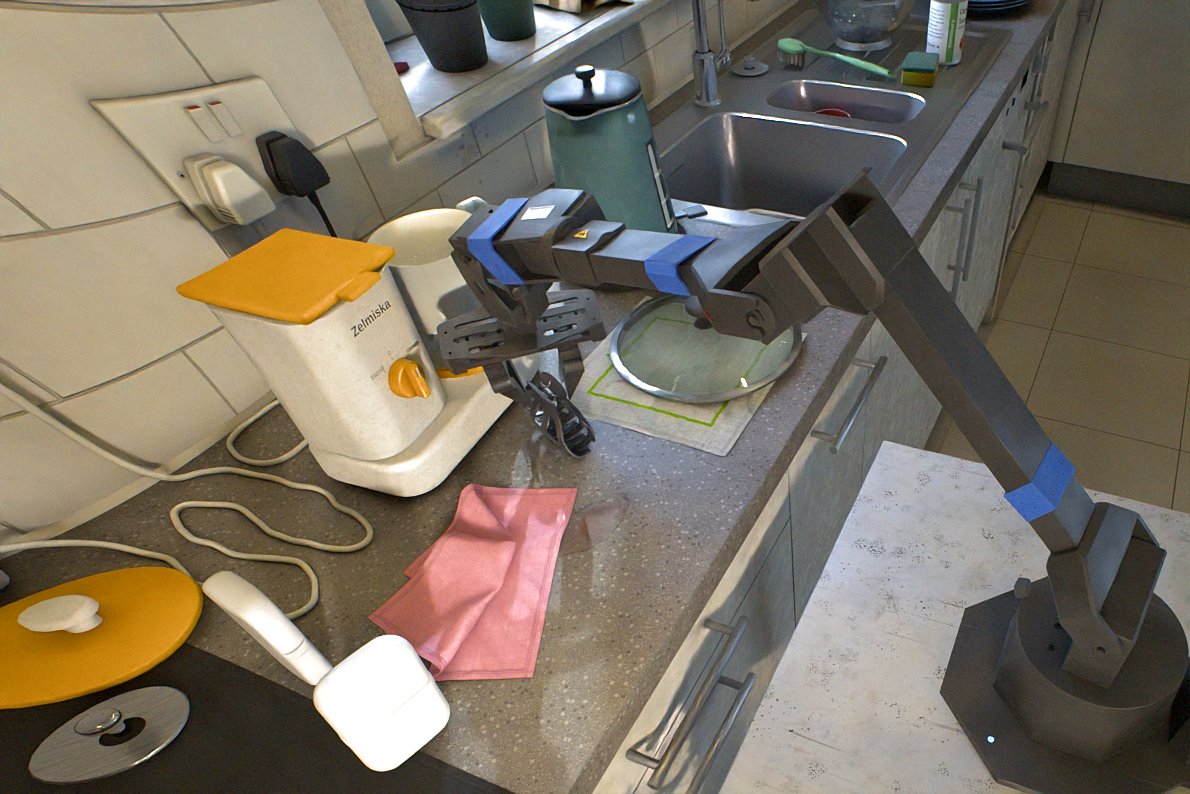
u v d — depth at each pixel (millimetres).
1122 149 2787
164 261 752
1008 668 568
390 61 909
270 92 791
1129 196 2952
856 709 604
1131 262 2722
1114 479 2033
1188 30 2479
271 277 627
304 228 854
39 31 692
